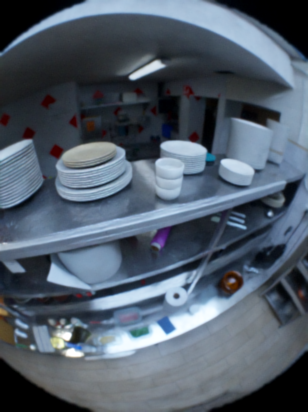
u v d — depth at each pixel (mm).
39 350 505
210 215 1031
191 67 1224
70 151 548
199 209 506
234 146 746
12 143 1706
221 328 1349
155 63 1041
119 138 3323
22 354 679
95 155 516
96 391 612
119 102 2539
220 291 997
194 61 974
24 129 1692
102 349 656
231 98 1436
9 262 371
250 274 1077
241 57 567
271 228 1327
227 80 1349
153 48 724
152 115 3232
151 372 957
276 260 1141
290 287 1086
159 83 2740
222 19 245
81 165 461
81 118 2738
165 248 822
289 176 751
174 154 615
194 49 664
